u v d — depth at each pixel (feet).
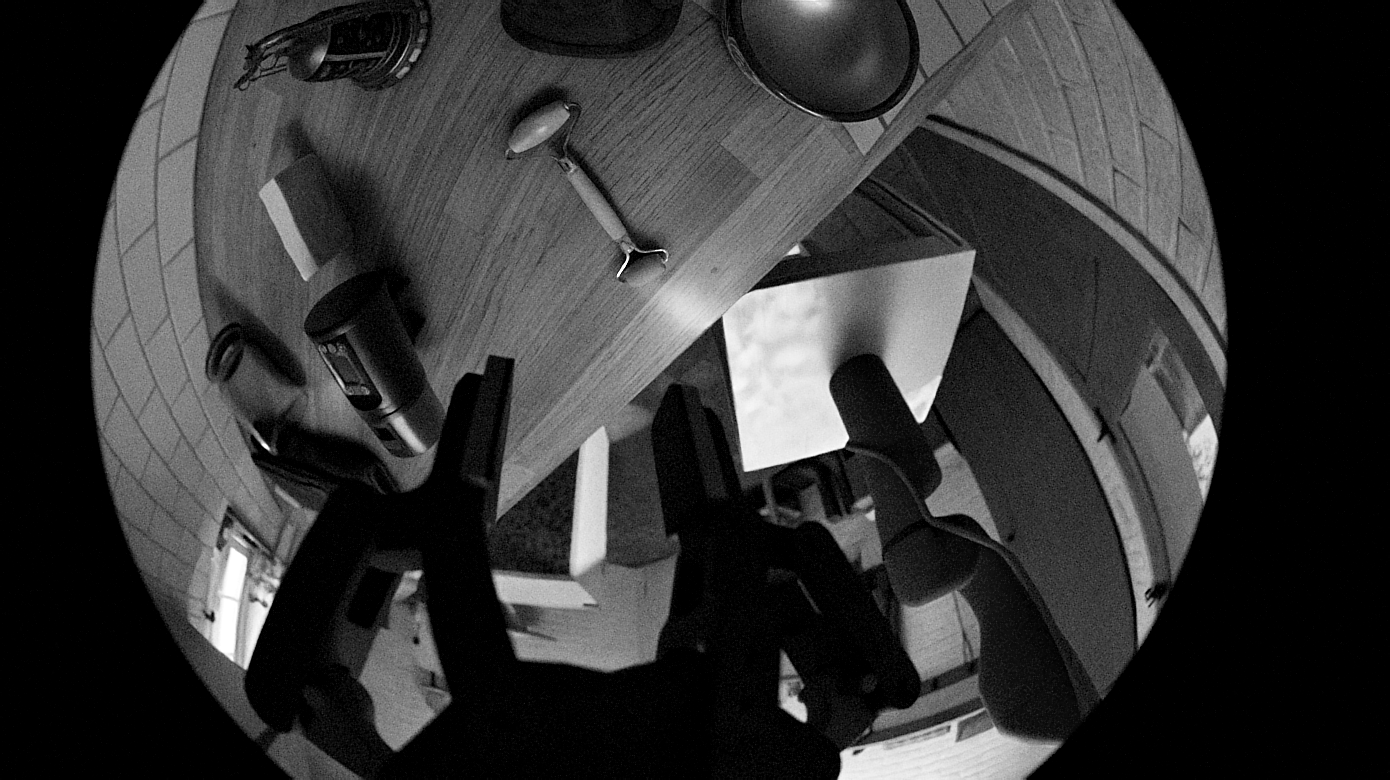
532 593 3.539
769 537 0.254
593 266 0.890
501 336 1.007
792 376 1.601
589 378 1.120
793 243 0.868
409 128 0.621
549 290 0.925
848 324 1.431
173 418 0.554
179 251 0.466
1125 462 1.165
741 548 0.223
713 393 5.569
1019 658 0.323
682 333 1.029
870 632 0.182
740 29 0.384
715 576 0.202
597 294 0.940
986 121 1.445
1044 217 1.529
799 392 1.670
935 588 0.767
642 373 1.115
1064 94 0.580
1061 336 2.162
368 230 0.761
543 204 0.783
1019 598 0.504
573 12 0.352
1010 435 3.486
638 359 1.081
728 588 0.197
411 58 0.494
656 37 0.532
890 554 1.014
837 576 0.219
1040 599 0.415
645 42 0.538
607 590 9.595
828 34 0.488
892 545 0.997
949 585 0.768
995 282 3.416
